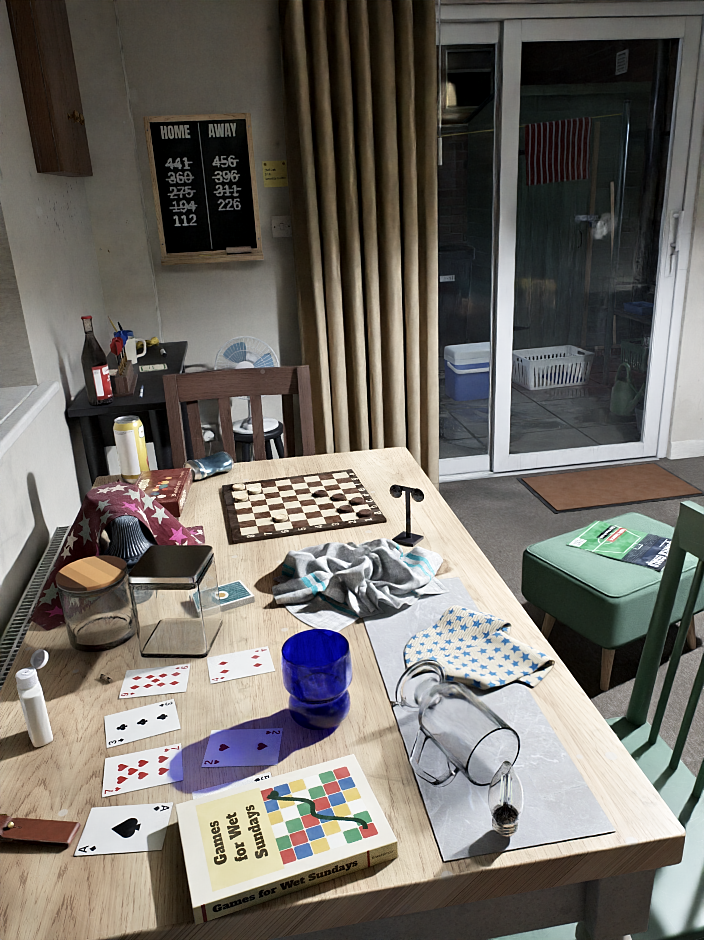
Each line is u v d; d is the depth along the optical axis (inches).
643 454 152.38
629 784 31.67
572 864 28.65
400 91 118.15
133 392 89.60
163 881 28.23
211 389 82.40
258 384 82.77
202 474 67.40
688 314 141.84
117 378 88.19
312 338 129.29
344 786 31.11
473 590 47.41
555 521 126.67
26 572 65.50
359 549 50.74
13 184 73.93
